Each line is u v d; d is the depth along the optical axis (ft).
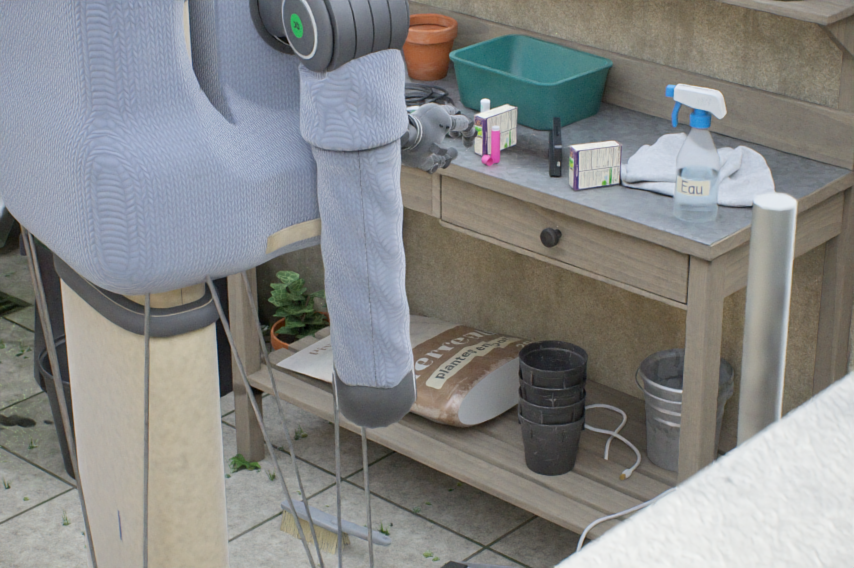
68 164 7.712
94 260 7.785
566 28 12.385
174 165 7.614
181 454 8.397
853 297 11.531
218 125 7.788
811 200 10.660
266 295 15.407
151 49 7.474
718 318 10.308
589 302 13.019
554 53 12.034
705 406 10.474
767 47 11.377
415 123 9.895
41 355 13.247
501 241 11.120
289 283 13.929
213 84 7.997
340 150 7.811
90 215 7.696
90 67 7.481
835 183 10.814
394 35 7.676
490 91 11.702
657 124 11.651
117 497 8.761
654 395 11.830
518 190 10.795
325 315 14.564
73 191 7.738
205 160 7.683
